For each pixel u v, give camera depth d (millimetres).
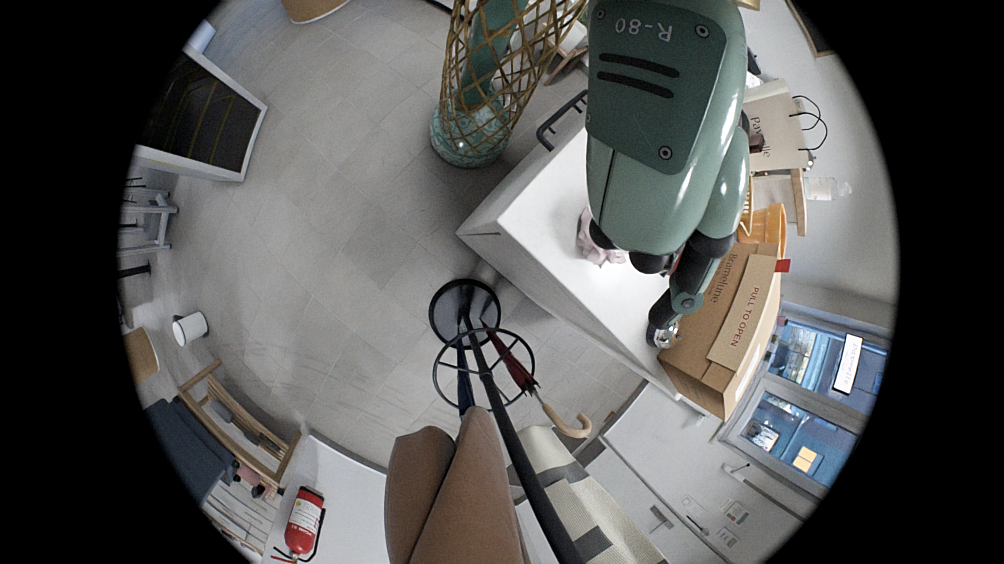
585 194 245
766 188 324
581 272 256
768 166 263
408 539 124
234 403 599
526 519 1287
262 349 819
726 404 209
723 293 286
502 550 120
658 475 959
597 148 55
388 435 1116
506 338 1248
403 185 998
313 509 401
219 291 672
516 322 1252
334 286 954
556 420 455
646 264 64
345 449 1020
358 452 1063
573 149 235
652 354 321
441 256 1096
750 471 462
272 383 846
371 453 1091
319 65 703
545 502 223
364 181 937
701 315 301
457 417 1231
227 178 549
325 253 921
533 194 229
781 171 360
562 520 221
